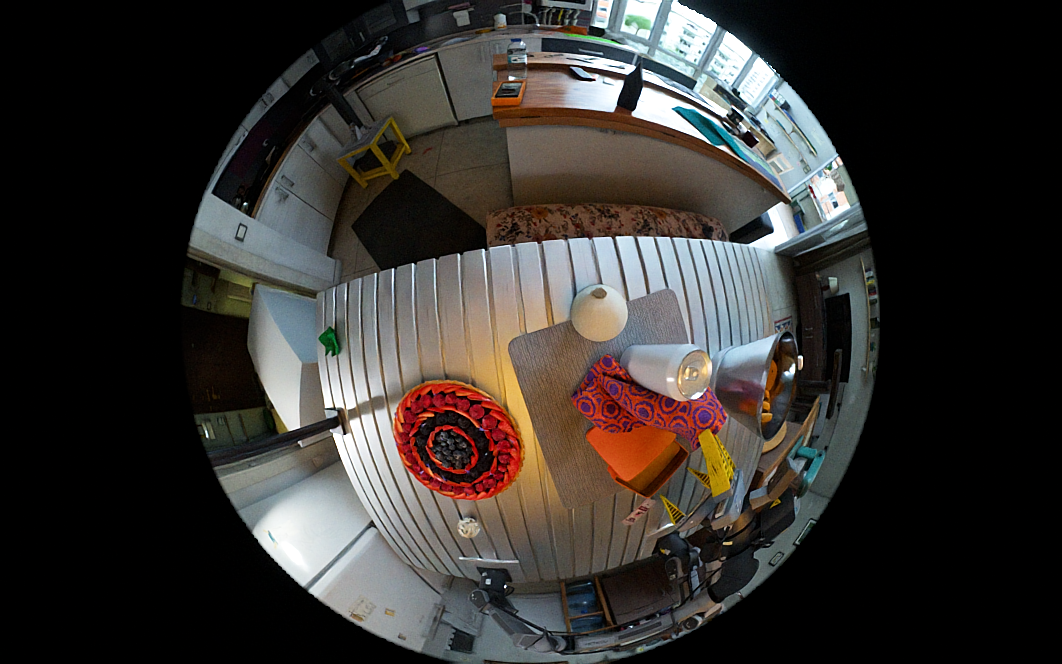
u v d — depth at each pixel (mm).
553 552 335
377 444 350
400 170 1275
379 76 463
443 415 326
